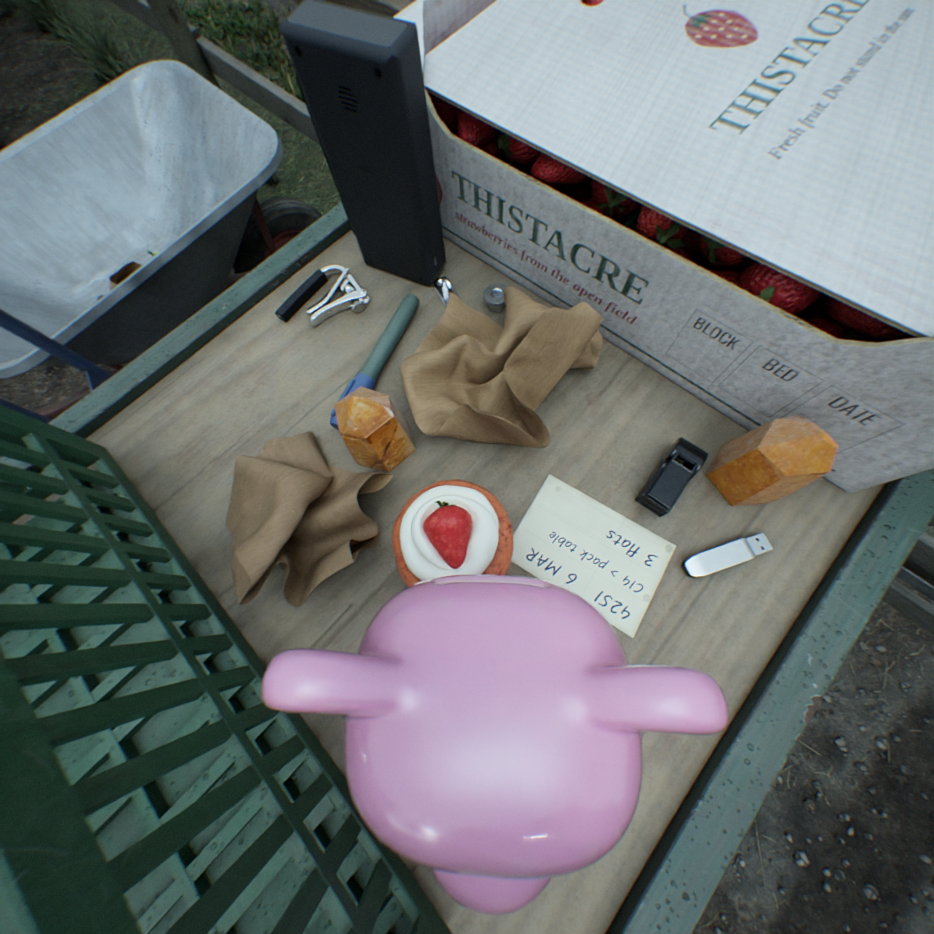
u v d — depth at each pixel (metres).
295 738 0.231
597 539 0.285
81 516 0.233
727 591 0.269
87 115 1.018
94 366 0.784
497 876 0.103
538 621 0.119
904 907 0.887
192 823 0.149
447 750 0.102
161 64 1.034
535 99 0.272
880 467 0.254
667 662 0.257
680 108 0.260
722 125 0.252
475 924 0.222
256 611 0.283
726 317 0.249
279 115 1.430
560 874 0.103
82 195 1.072
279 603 0.283
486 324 0.338
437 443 0.317
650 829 0.231
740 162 0.241
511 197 0.295
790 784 0.964
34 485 0.228
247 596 0.241
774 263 0.216
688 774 0.238
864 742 0.982
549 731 0.103
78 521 0.233
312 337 0.359
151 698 0.175
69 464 0.265
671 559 0.278
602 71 0.277
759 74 0.265
